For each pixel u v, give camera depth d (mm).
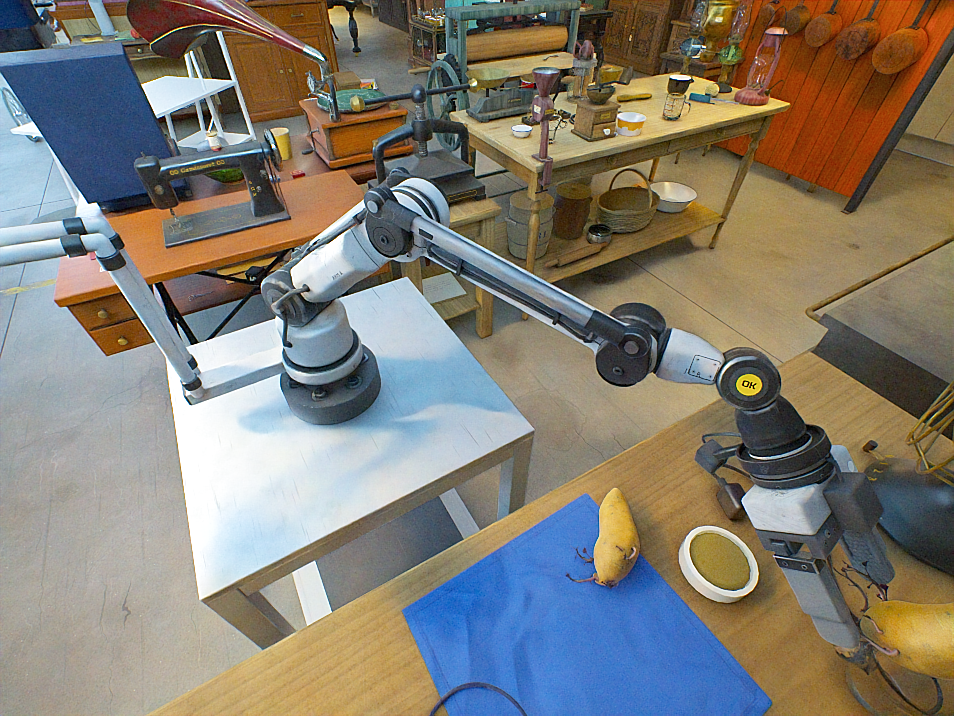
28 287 2483
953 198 3201
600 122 1784
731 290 2435
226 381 676
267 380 796
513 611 541
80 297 1202
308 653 512
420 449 692
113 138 1431
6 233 467
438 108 4728
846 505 352
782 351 2096
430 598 552
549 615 537
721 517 625
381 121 1906
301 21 4137
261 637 674
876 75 2692
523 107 2041
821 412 755
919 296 1078
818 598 365
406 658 508
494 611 541
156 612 1323
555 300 368
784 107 2161
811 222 2963
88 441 1755
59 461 1691
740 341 2146
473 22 5301
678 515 627
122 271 509
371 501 631
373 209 397
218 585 553
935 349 948
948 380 885
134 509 1553
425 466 671
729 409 760
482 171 3569
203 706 478
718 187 3345
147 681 1204
